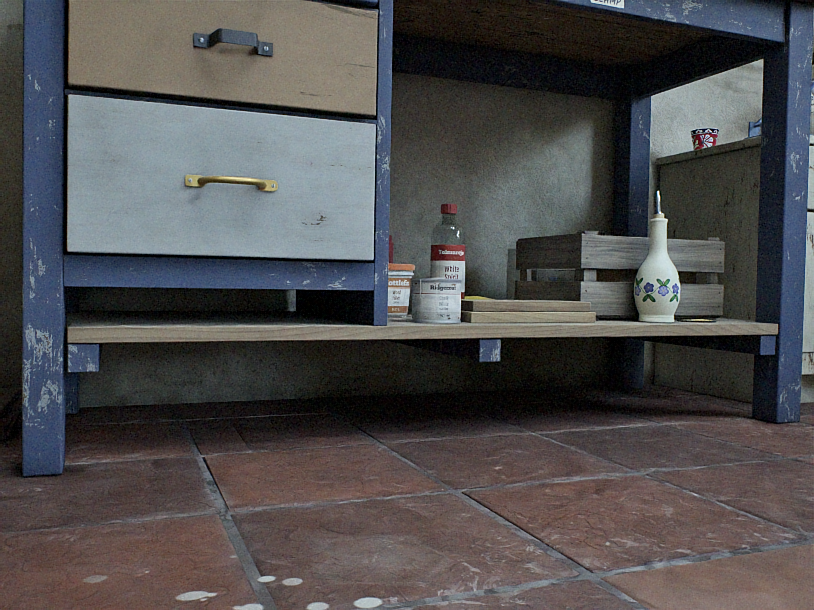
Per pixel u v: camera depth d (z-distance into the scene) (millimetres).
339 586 656
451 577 680
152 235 1018
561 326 1285
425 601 634
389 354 1773
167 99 1036
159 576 669
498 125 1857
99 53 985
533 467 1095
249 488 958
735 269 1778
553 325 1280
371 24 1122
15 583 647
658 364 2029
